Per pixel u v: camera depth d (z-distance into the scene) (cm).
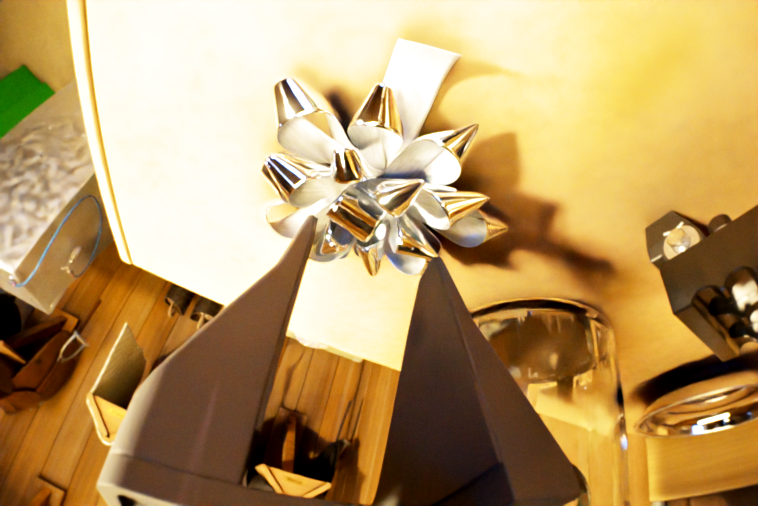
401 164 14.1
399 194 12.4
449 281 11.0
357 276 22.1
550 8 9.2
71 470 109.5
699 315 9.3
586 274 18.1
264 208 16.3
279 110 12.2
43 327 119.9
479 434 7.3
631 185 13.3
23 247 68.3
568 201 14.8
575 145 12.7
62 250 82.1
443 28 10.5
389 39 11.2
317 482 107.1
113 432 89.3
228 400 5.4
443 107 12.8
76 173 84.6
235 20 11.3
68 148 88.1
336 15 10.8
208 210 19.9
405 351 11.9
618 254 16.4
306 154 14.3
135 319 156.2
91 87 14.2
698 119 10.3
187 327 165.8
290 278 8.4
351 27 11.0
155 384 5.1
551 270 18.4
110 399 109.5
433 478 8.3
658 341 21.7
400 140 13.3
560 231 16.2
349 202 13.8
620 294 18.7
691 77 9.3
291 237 17.4
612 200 14.2
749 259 7.8
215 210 19.8
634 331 21.3
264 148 15.8
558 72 10.8
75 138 90.9
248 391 5.7
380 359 31.2
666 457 35.8
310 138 14.1
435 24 10.5
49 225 74.2
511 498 5.9
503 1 9.4
